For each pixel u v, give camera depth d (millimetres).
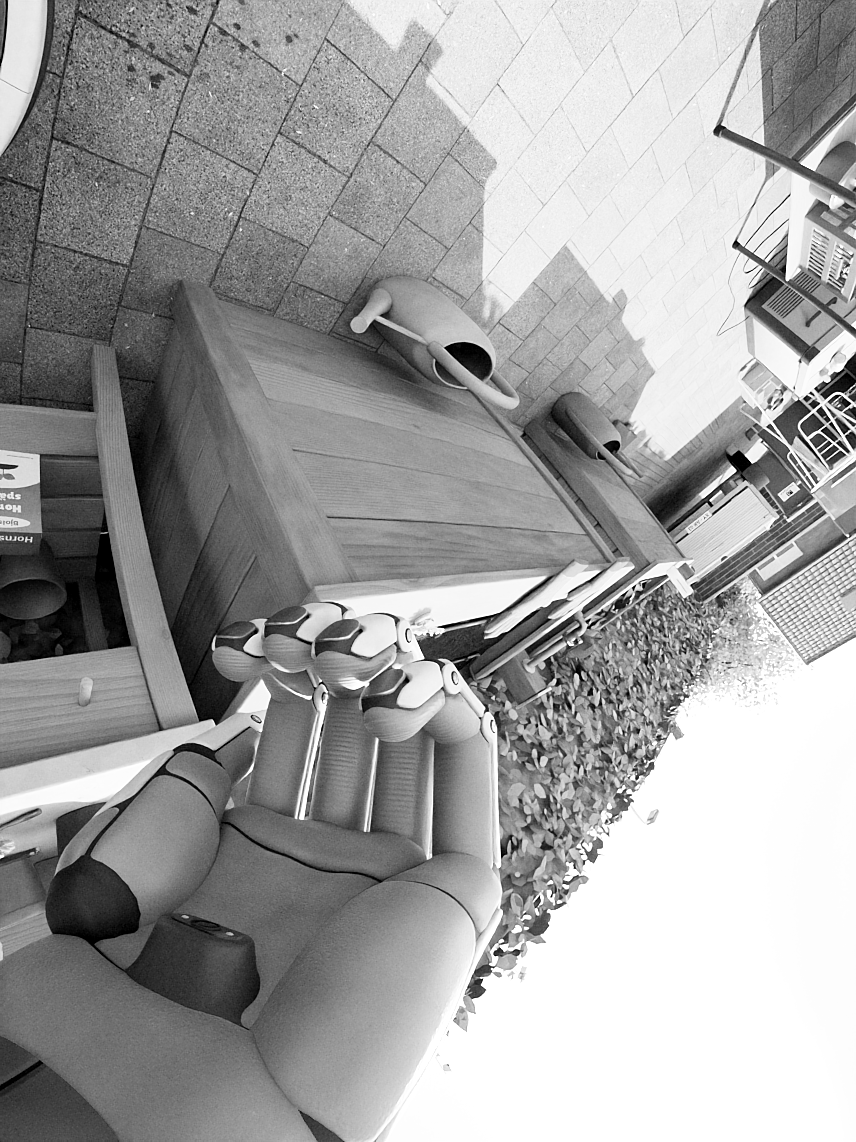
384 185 706
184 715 452
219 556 609
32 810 338
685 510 5154
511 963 1121
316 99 524
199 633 693
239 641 97
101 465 597
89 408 813
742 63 656
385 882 72
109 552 1190
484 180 769
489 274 1015
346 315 958
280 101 507
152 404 847
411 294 870
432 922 59
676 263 1227
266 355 710
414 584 488
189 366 649
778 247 1336
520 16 497
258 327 768
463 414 1170
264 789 113
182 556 726
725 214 1090
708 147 847
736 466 3868
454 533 703
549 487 1237
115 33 347
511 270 1029
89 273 594
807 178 701
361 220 756
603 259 1105
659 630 3989
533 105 648
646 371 1796
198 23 377
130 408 874
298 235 729
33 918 531
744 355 2088
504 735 1799
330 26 438
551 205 882
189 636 732
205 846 78
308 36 440
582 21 524
